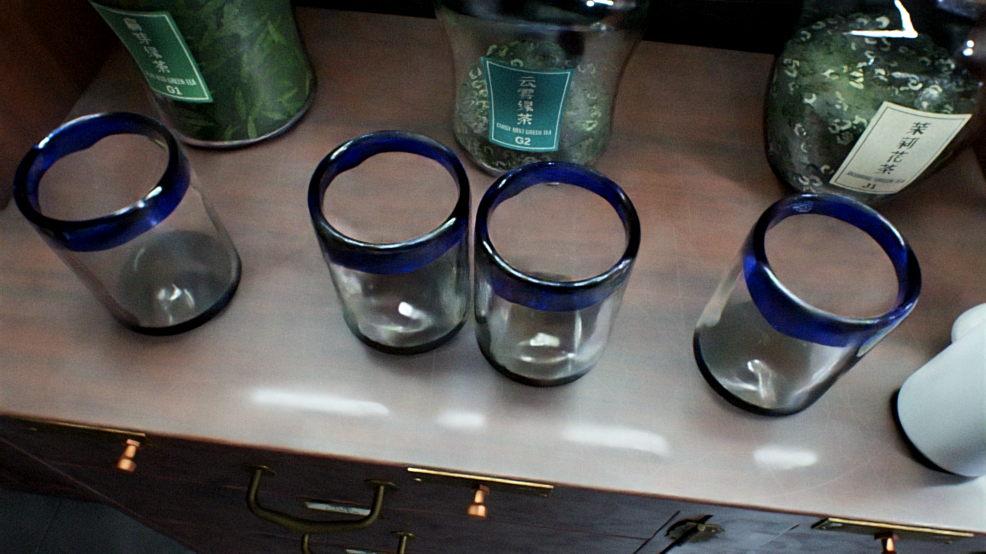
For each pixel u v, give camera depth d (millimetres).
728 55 556
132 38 393
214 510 581
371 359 391
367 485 441
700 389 388
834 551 486
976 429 324
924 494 359
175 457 444
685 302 421
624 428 374
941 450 350
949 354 341
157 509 611
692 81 536
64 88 483
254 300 410
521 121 418
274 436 364
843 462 367
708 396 386
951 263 445
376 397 378
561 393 384
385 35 554
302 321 403
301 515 554
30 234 431
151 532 1141
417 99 513
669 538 473
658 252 441
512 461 361
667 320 413
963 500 357
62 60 477
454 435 368
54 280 413
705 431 374
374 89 517
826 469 365
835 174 421
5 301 403
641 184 474
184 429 364
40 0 449
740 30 543
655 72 541
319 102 507
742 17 533
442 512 489
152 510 618
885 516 351
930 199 476
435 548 609
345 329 401
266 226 441
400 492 451
